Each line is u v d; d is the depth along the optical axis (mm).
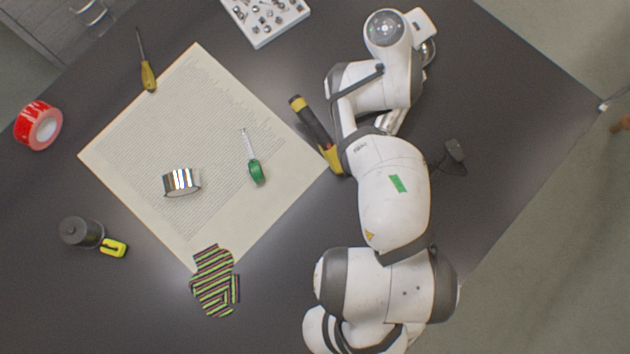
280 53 1613
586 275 2167
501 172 1524
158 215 1515
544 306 2144
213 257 1482
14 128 1578
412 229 760
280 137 1557
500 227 1491
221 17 1642
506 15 2417
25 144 1480
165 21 1643
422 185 803
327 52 1611
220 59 1613
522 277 2170
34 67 2404
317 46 1616
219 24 1637
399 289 774
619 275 2165
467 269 1468
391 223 757
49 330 1453
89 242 1423
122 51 1624
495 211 1501
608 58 2365
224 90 1591
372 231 773
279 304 1457
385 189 784
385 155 827
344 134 913
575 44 2382
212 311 1451
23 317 1461
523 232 2209
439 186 1519
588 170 2259
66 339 1447
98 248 1498
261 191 1524
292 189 1524
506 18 2414
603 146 2280
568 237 2201
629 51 2370
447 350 2115
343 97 979
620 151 2274
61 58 2180
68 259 1493
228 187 1528
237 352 1432
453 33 1618
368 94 989
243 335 1442
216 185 1530
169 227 1507
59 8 1978
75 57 2244
